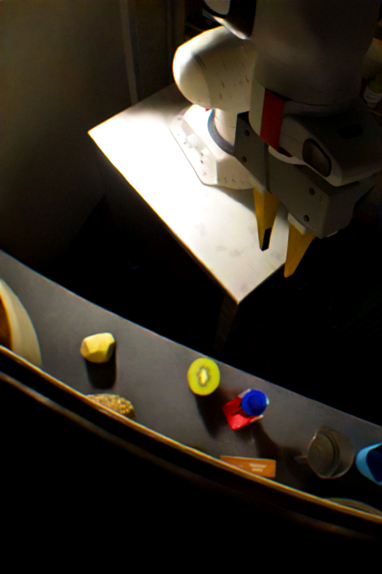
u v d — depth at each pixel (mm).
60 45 1132
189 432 829
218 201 1014
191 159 1029
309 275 1656
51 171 1355
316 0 352
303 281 1679
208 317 1735
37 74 1086
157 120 1057
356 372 1793
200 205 1000
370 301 1420
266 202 524
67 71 1219
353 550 91
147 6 1381
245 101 772
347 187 442
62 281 1638
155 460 92
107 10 1278
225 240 982
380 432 922
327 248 1442
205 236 975
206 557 83
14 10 887
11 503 79
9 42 920
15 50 955
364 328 1610
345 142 404
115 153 997
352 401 1744
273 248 1003
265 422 875
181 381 866
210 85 712
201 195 1010
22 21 934
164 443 304
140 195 983
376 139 422
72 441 86
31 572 77
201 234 974
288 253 521
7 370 289
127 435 298
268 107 405
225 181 1018
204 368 855
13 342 609
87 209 1727
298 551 88
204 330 1521
